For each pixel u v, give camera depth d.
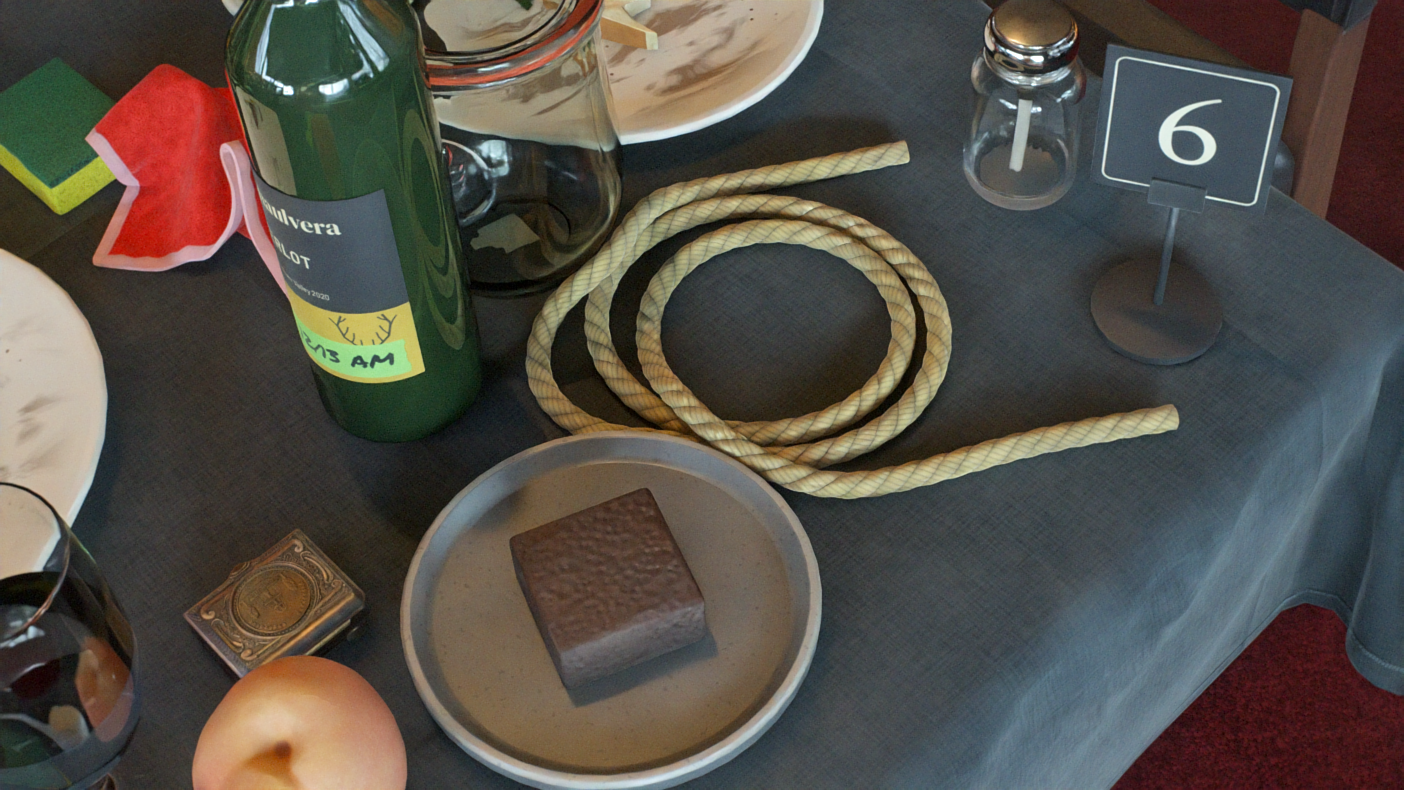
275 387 0.874
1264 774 1.553
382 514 0.826
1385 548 0.939
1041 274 0.895
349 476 0.840
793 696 0.747
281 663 0.696
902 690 0.760
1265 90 0.761
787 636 0.765
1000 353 0.866
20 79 1.022
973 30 1.005
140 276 0.923
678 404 0.830
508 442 0.848
